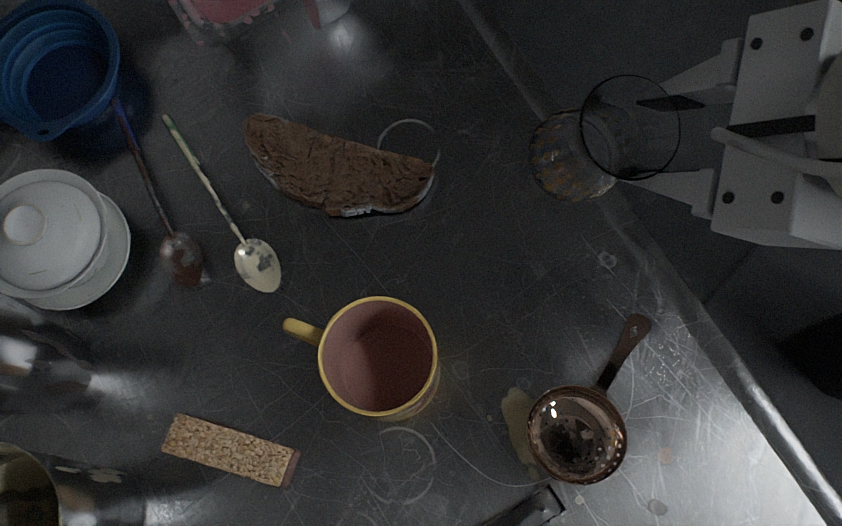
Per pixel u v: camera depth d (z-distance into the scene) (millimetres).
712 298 1551
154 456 685
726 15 1706
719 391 658
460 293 696
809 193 380
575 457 647
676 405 658
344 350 662
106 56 775
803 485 634
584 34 1725
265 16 666
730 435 649
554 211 707
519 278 695
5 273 648
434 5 767
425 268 704
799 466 635
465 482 657
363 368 674
